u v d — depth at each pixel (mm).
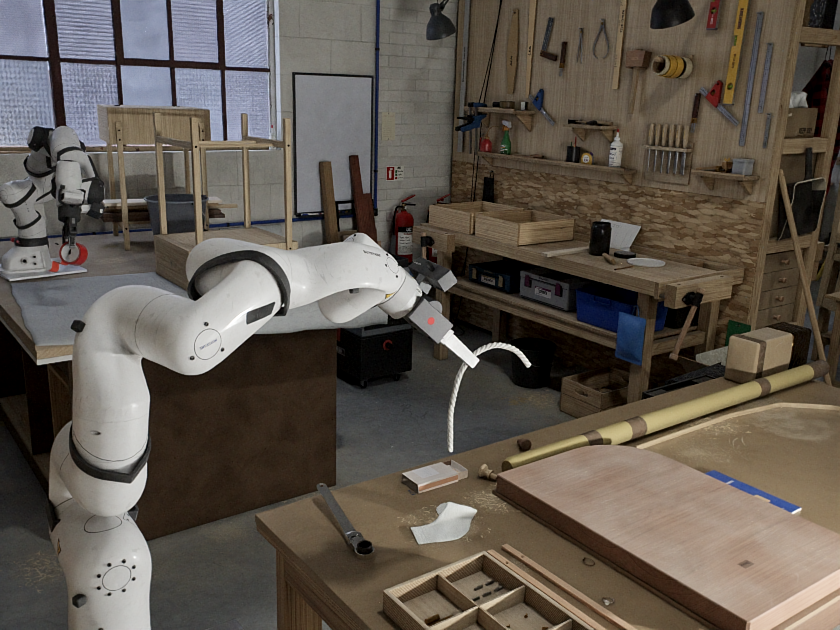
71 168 3021
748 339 2471
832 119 4252
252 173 5172
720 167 4126
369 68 5487
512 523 1658
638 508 1635
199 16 4853
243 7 4994
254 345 3290
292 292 1116
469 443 4181
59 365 2994
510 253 4624
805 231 4355
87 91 4593
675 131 4434
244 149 3774
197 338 927
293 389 3448
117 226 4522
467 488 1797
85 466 949
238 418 3326
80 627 1000
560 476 1758
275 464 3484
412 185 5917
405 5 5536
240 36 5023
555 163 5022
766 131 4012
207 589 2926
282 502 3539
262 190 5239
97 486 961
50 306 3106
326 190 5391
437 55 5781
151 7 4687
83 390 942
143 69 4739
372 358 4808
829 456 2022
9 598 2856
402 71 5643
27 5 4332
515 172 5487
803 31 3920
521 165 5431
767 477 1898
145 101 4786
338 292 1240
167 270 3551
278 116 5219
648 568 1448
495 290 5019
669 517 1605
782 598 1362
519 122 5392
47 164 3465
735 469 1933
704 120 4284
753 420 2228
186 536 3259
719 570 1433
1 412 4293
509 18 5340
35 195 3565
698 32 4247
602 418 2207
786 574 1430
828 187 4662
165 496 3218
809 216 4355
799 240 4351
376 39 5438
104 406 940
